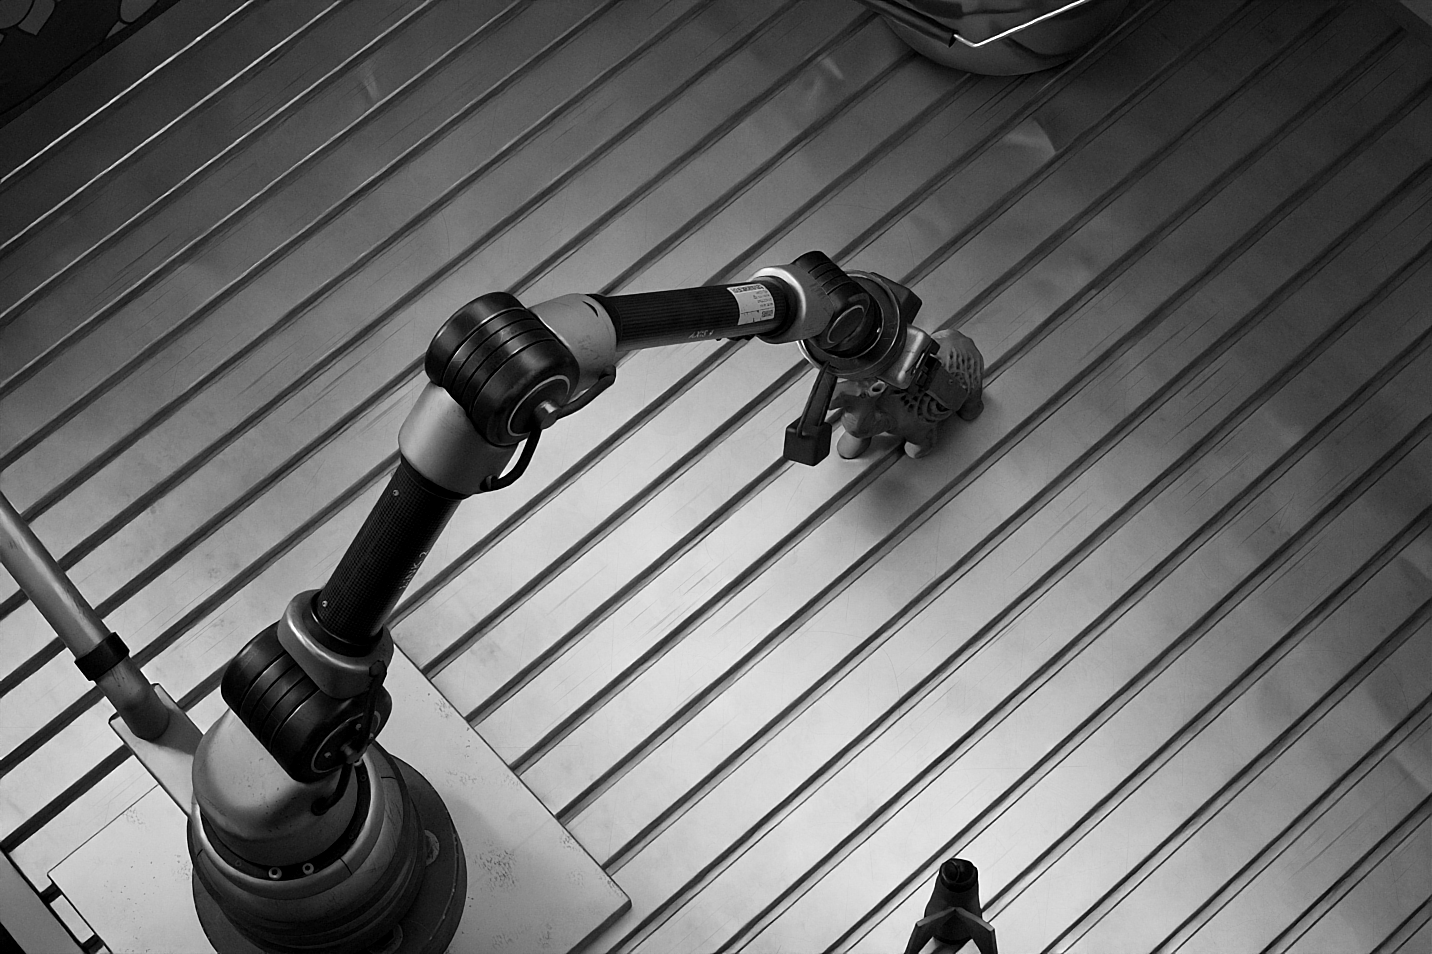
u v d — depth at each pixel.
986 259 2.087
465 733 1.927
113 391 2.073
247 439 2.051
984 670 1.948
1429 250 2.087
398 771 1.765
